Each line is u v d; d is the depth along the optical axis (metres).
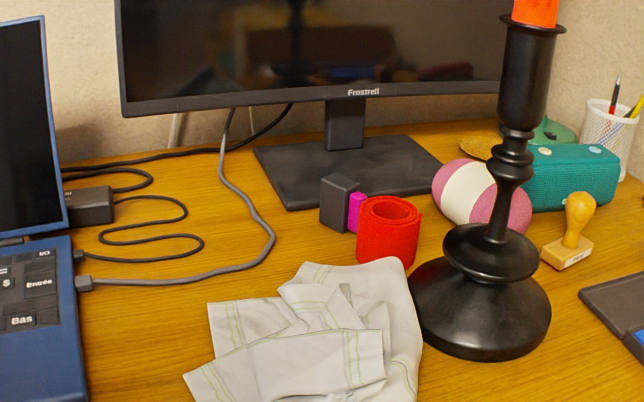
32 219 0.493
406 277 0.493
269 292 0.469
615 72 0.734
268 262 0.508
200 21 0.532
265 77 0.583
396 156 0.698
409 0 0.585
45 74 0.475
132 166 0.680
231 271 0.490
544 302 0.427
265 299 0.456
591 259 0.520
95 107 0.691
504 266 0.392
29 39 0.462
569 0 0.793
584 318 0.438
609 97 0.757
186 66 0.551
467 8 0.610
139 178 0.651
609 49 0.735
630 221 0.593
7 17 0.589
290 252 0.523
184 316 0.437
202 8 0.525
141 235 0.540
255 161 0.700
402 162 0.682
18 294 0.422
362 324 0.370
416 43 0.614
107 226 0.553
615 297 0.458
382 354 0.325
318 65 0.594
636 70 0.692
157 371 0.380
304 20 0.564
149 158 0.691
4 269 0.450
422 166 0.674
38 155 0.486
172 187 0.633
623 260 0.518
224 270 0.487
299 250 0.527
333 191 0.539
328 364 0.337
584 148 0.605
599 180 0.587
